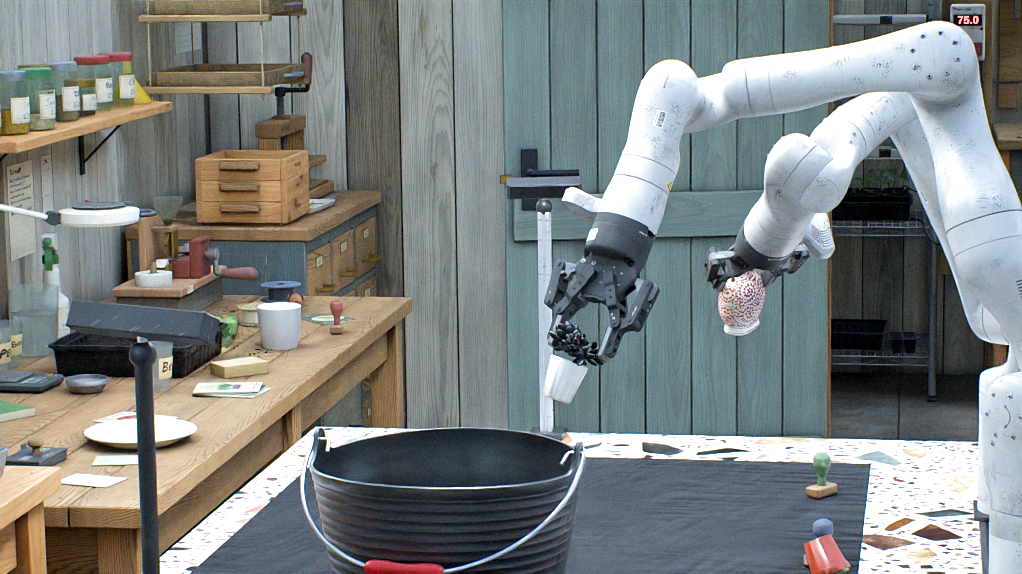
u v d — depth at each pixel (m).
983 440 2.764
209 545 3.414
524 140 5.843
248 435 3.979
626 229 2.822
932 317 7.877
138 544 3.474
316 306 5.179
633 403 5.966
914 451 3.941
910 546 3.357
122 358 4.399
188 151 5.998
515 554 2.813
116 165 5.453
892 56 2.792
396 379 5.231
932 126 2.847
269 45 6.120
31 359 4.601
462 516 2.775
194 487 3.685
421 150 6.099
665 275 5.923
